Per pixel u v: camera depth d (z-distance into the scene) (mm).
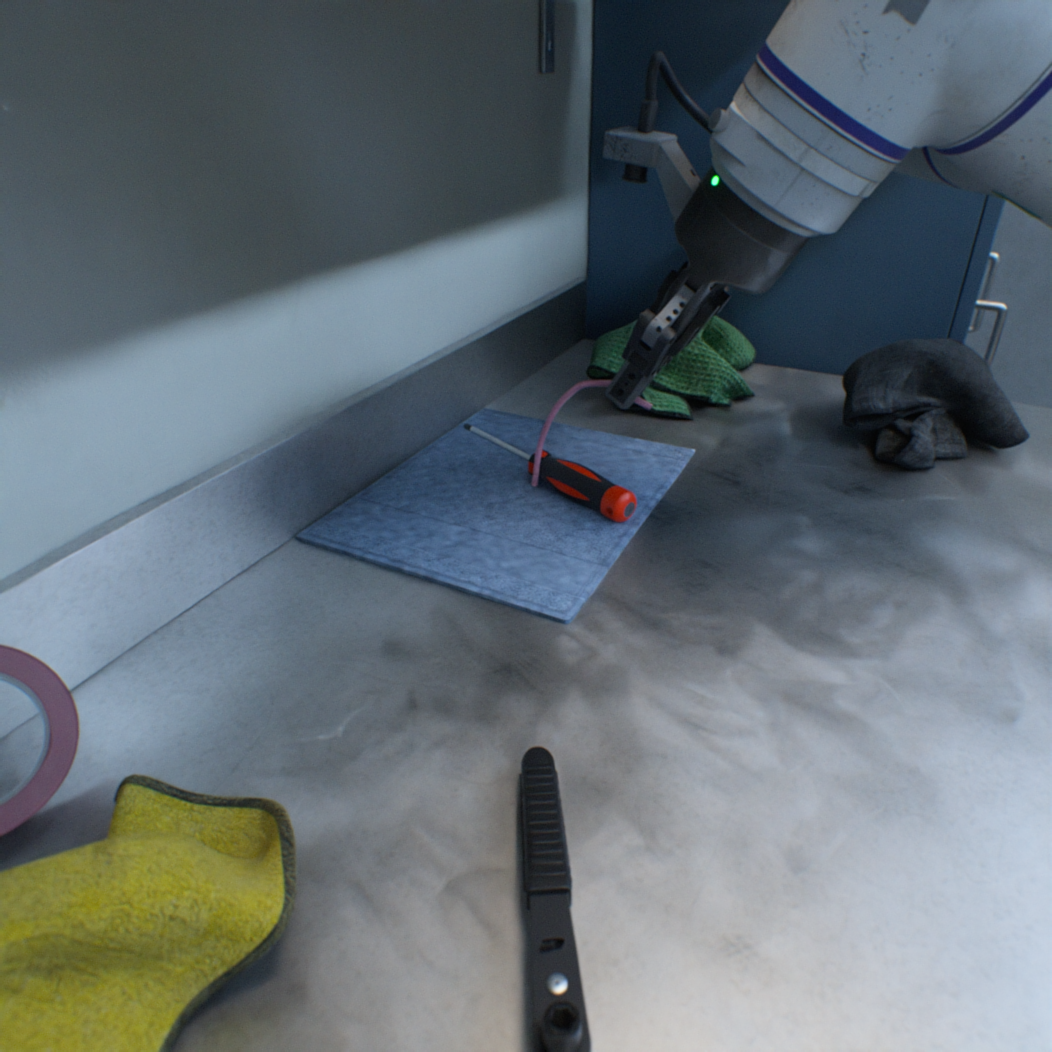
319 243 549
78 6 368
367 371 632
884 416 707
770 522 597
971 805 368
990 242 781
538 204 834
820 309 887
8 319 369
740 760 391
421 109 616
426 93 617
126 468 449
